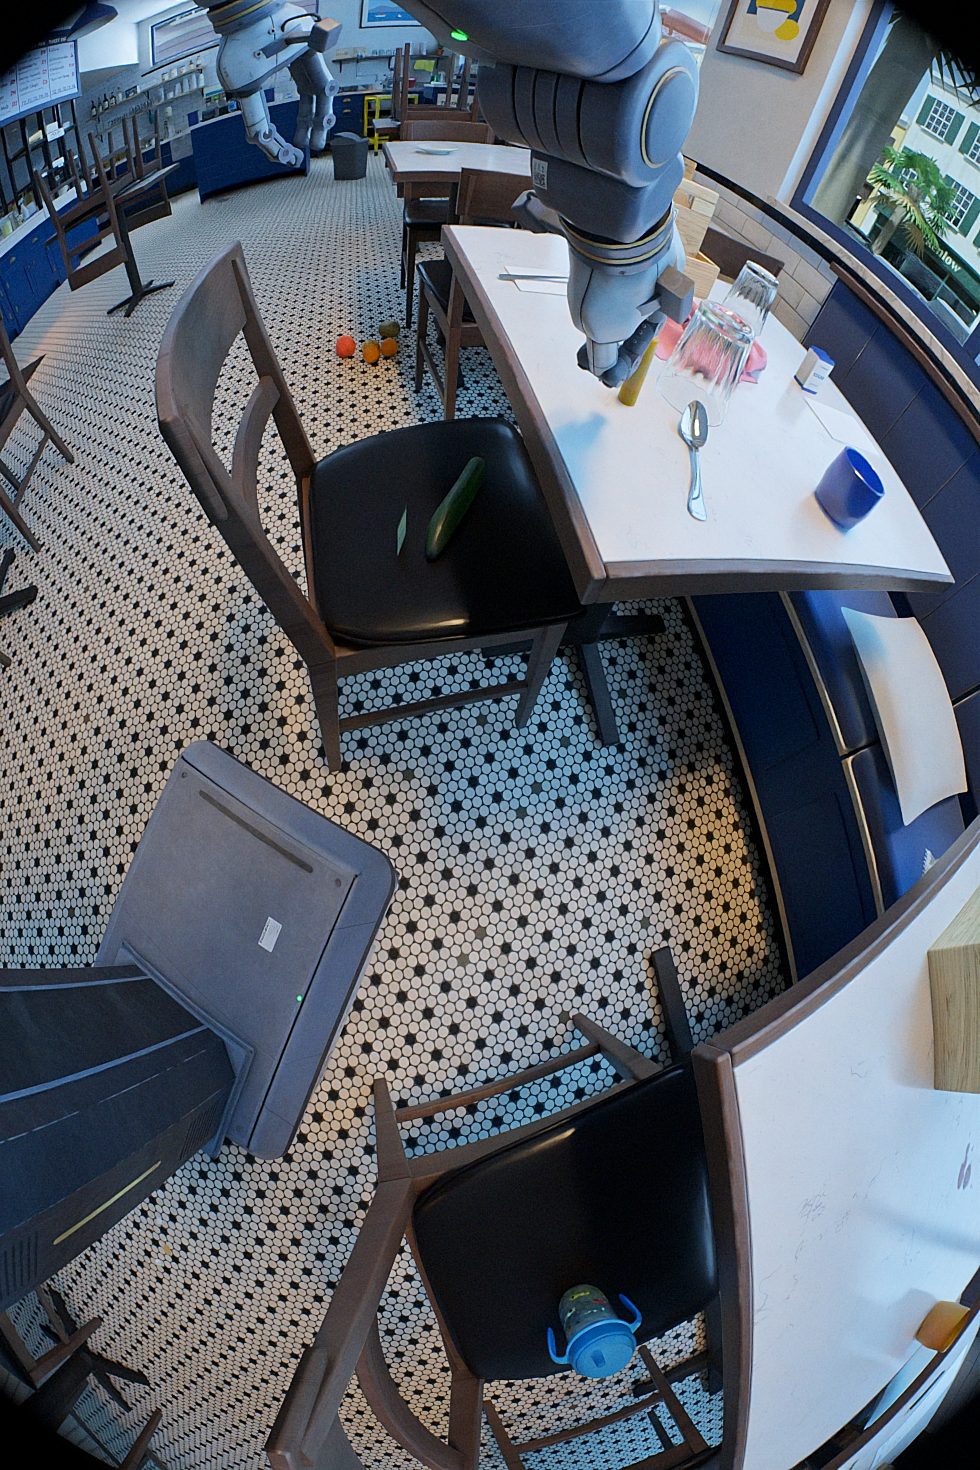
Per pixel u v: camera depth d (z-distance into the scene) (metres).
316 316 1.548
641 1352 0.559
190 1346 0.405
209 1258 0.553
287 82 2.179
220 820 0.657
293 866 0.656
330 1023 0.641
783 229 0.764
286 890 0.643
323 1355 0.137
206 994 0.570
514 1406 0.487
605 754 1.074
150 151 1.948
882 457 0.493
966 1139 0.184
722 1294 0.170
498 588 0.629
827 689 0.714
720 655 1.047
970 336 0.412
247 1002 0.579
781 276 0.867
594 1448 0.396
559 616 0.640
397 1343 0.553
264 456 1.233
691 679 1.179
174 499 1.144
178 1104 0.363
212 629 1.031
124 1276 0.444
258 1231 0.615
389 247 1.900
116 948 0.557
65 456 1.111
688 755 1.106
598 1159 0.417
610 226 0.127
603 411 0.360
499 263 0.459
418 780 0.993
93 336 1.481
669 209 0.129
